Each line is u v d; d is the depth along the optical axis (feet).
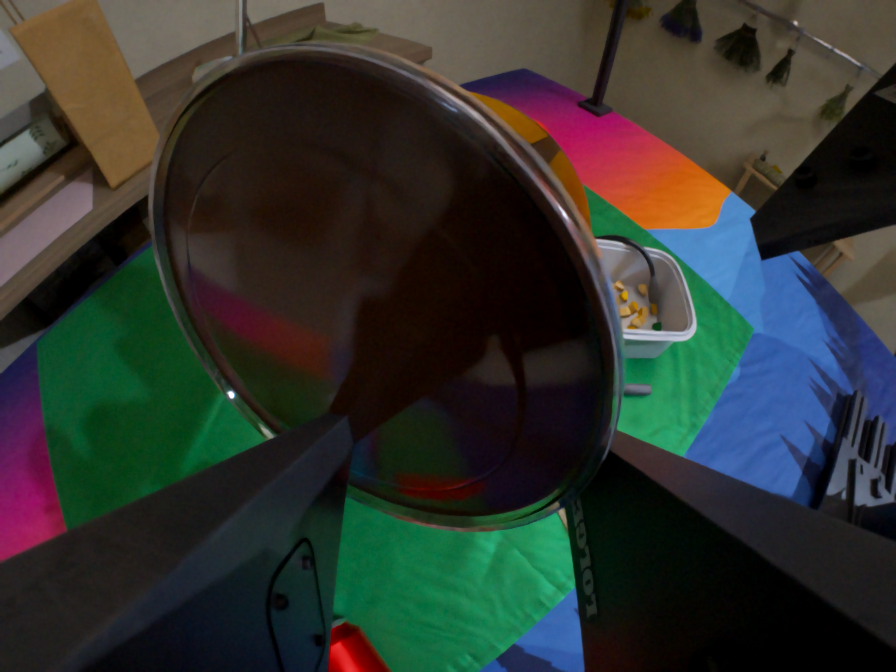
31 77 1.462
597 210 1.783
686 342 1.428
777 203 0.201
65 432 1.114
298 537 0.188
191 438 1.175
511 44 5.064
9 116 1.221
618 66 5.949
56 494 0.978
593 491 0.243
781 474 1.136
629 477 0.193
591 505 0.243
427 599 0.975
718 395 1.312
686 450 1.206
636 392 1.281
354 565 1.017
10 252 1.405
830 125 3.501
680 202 1.886
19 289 1.303
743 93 4.407
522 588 0.995
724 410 1.283
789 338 1.463
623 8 1.623
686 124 5.717
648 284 1.509
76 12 0.858
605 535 0.213
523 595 0.984
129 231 2.750
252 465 0.181
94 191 1.633
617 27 1.748
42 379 1.223
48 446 1.070
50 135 1.514
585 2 5.143
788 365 1.387
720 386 1.331
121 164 1.551
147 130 1.558
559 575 1.013
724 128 5.136
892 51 2.258
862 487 0.930
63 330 1.368
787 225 0.184
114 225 2.815
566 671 0.849
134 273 1.548
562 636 0.912
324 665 0.190
